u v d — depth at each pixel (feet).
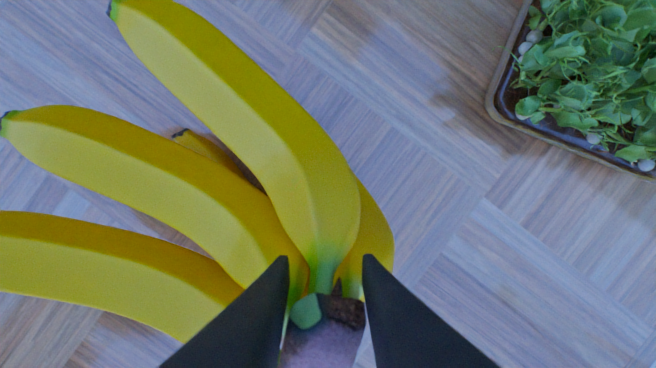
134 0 0.467
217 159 0.633
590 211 0.760
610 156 0.687
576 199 0.757
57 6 0.687
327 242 0.396
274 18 0.705
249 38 0.706
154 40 0.457
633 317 0.781
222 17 0.701
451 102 0.731
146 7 0.457
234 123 0.474
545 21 0.638
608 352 0.785
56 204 0.714
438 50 0.722
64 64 0.696
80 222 0.540
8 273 0.461
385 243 0.496
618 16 0.410
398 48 0.719
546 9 0.592
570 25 0.556
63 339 0.735
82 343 0.737
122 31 0.474
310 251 0.399
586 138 0.669
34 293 0.472
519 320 0.771
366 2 0.710
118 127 0.511
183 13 0.475
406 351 0.220
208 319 0.479
